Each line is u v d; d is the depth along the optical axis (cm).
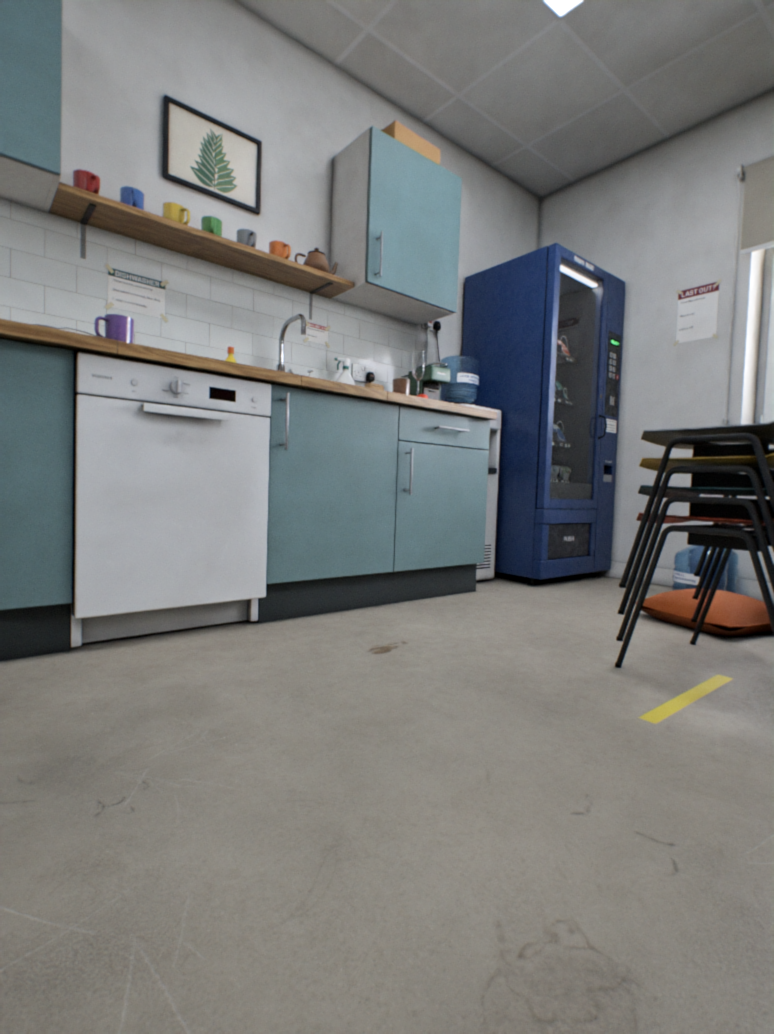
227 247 211.5
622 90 270.2
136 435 157.4
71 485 148.6
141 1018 50.0
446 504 245.7
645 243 315.6
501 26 235.5
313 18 234.7
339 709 120.8
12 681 130.7
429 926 61.6
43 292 189.0
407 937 60.0
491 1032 49.8
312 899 65.0
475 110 288.0
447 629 193.6
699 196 292.7
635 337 320.3
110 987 52.9
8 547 140.1
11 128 156.1
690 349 296.4
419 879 69.0
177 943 58.2
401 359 297.6
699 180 292.7
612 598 262.9
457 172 318.7
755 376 287.5
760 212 266.1
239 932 59.9
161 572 164.2
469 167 325.0
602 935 61.2
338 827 79.0
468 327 321.4
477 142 314.3
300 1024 49.9
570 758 102.0
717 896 67.8
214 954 57.0
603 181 336.0
